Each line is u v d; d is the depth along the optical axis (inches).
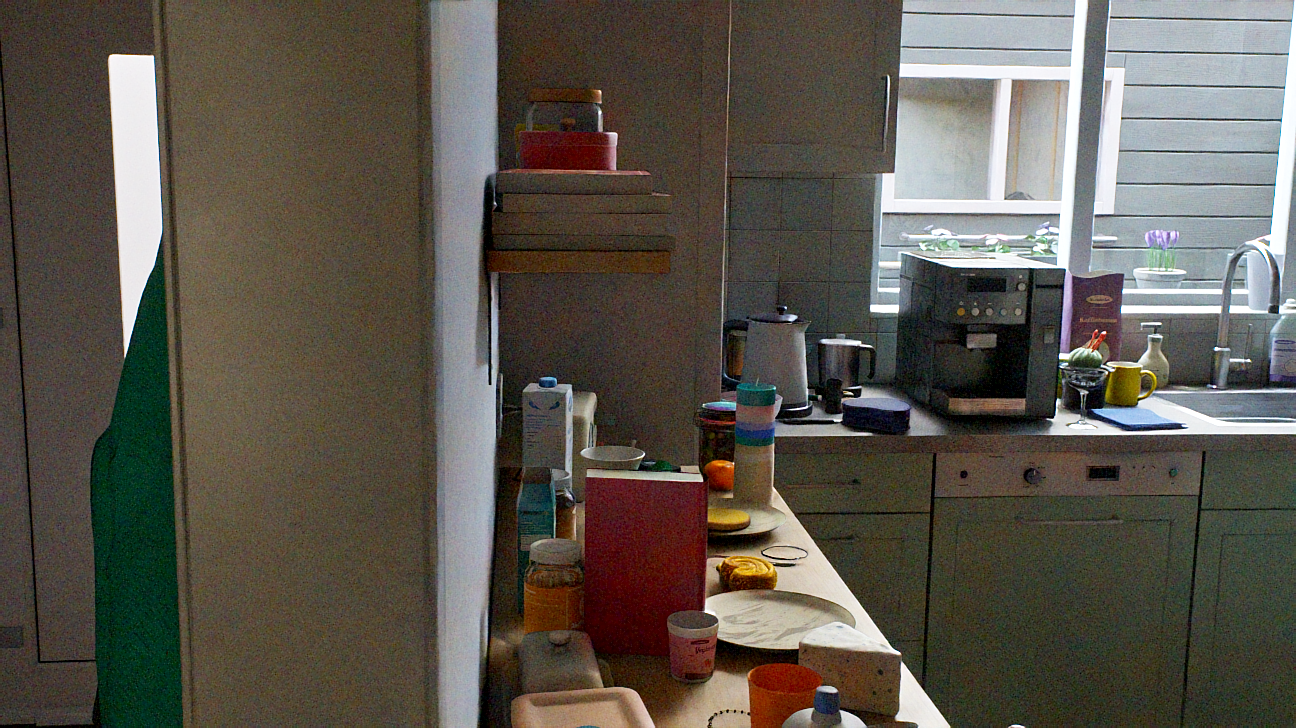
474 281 43.85
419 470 21.64
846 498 109.38
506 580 68.87
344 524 21.66
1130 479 111.65
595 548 58.41
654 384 96.46
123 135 125.01
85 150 124.57
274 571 21.67
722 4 92.45
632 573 58.46
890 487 109.62
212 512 21.41
